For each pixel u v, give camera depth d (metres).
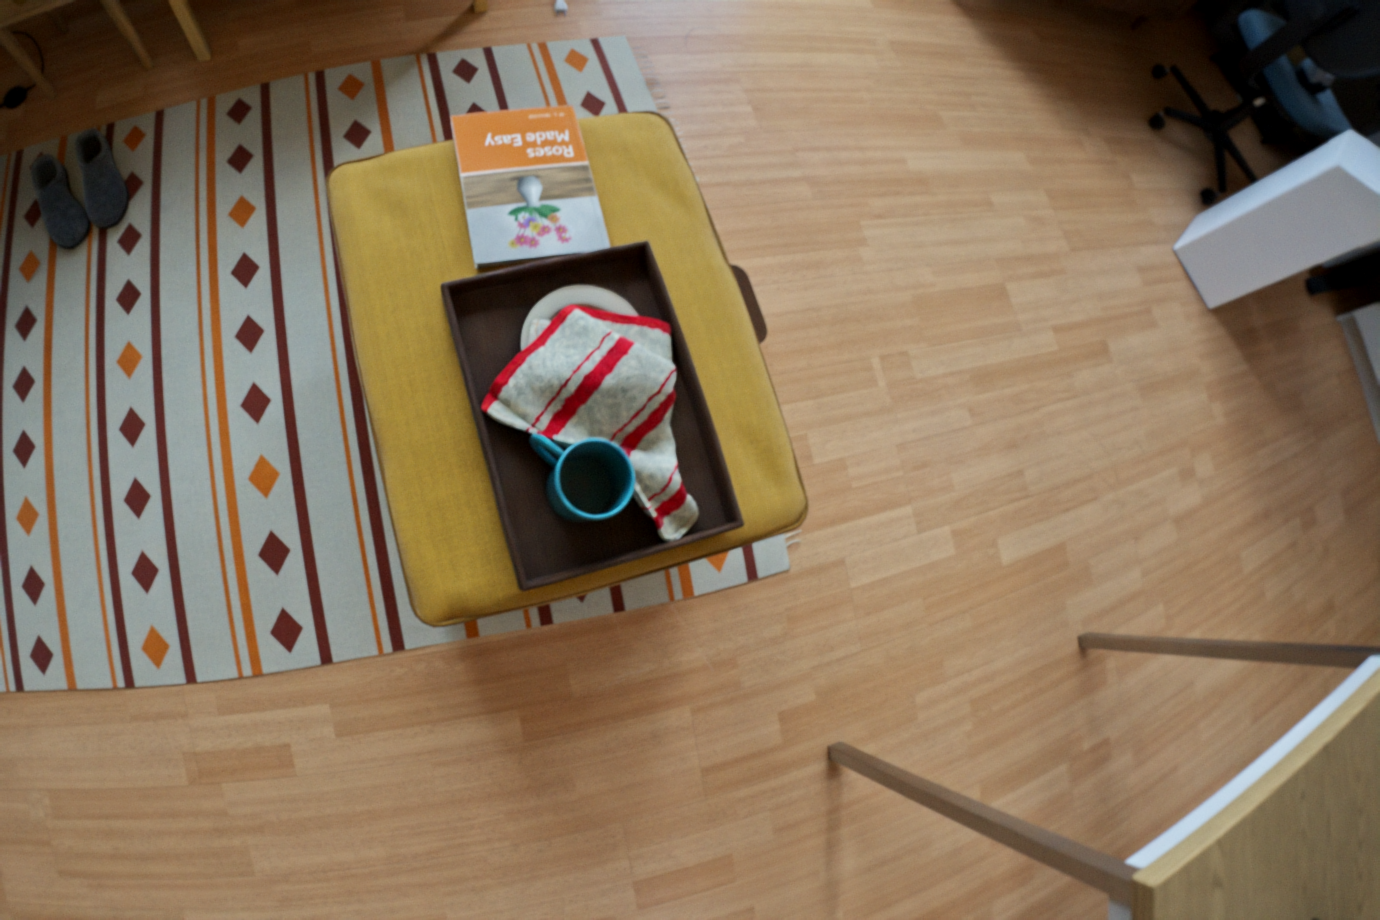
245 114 1.313
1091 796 1.009
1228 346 1.274
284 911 0.969
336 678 1.071
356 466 1.148
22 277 1.221
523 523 0.700
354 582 1.104
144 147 1.294
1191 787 0.998
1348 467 1.202
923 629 1.101
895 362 1.221
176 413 1.162
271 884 0.980
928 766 1.039
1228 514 1.160
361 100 1.323
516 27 1.386
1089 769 1.024
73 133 1.307
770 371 1.209
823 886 0.987
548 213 0.775
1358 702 0.371
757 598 1.113
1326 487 1.184
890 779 0.845
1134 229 1.342
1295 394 1.252
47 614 1.071
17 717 1.027
